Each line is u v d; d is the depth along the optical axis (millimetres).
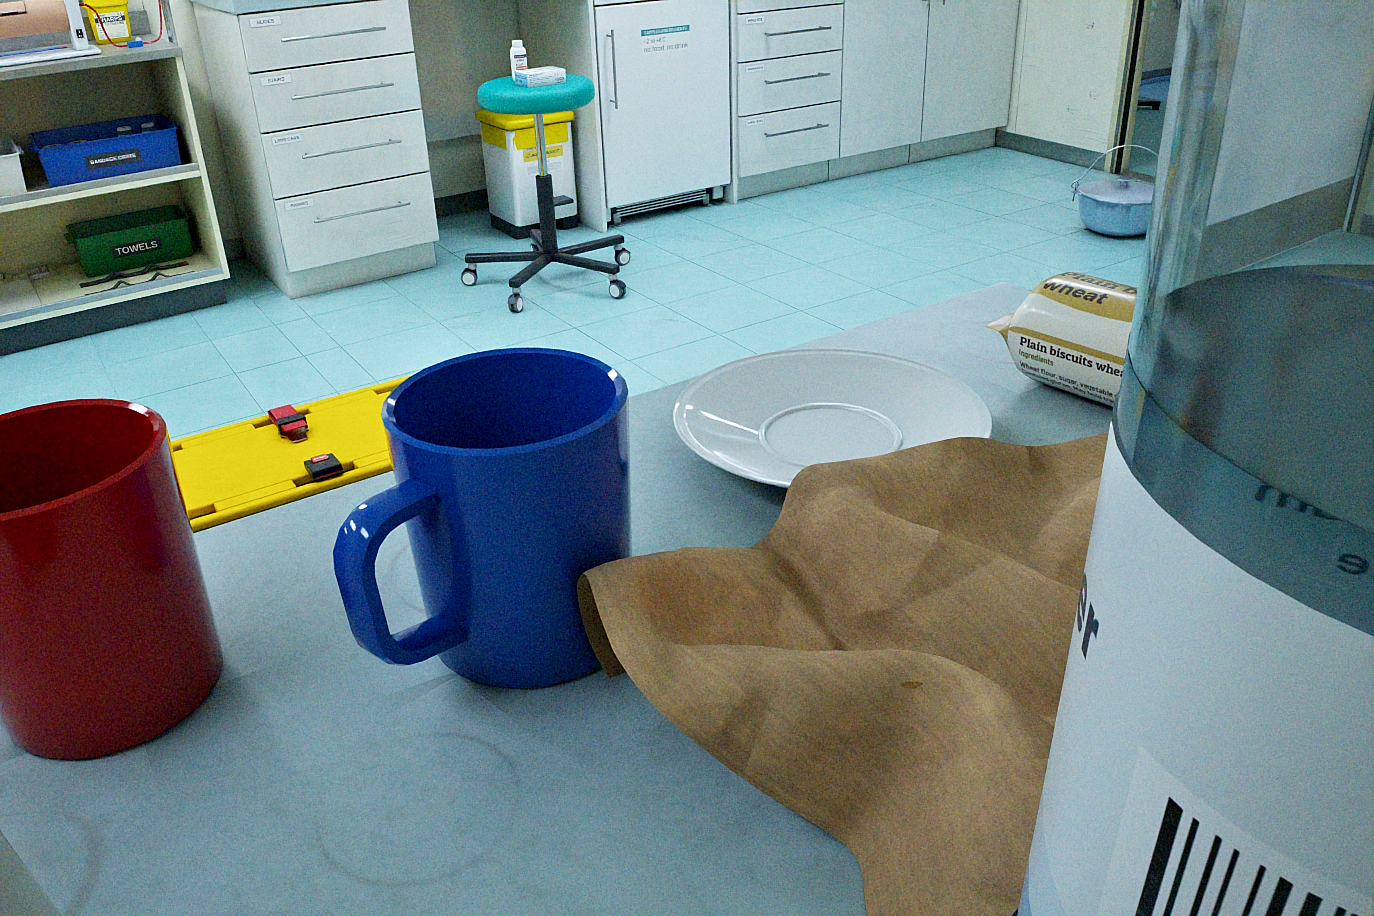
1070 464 491
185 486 2183
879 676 298
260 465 2253
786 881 299
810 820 306
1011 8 4562
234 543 460
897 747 298
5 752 349
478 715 362
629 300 3262
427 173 3397
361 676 381
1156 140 4978
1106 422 536
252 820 322
